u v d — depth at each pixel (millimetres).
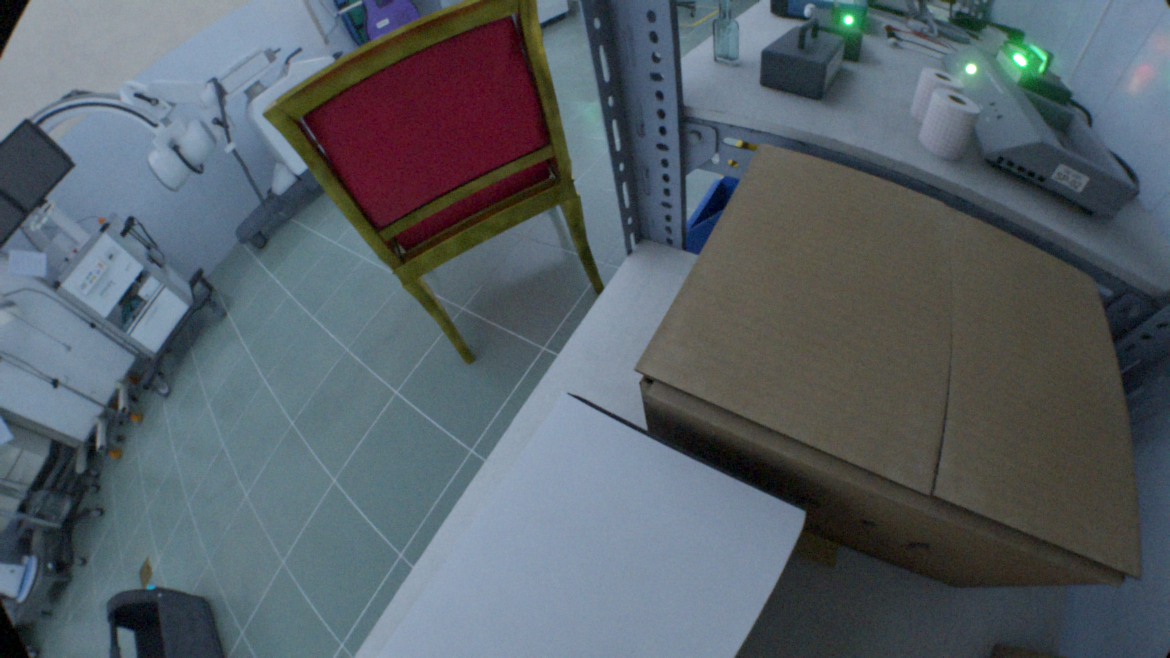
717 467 186
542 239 1560
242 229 2031
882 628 206
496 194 1012
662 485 184
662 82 295
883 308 185
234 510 1075
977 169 224
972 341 161
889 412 156
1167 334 124
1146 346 143
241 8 1577
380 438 1174
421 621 158
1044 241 188
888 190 236
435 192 834
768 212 239
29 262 808
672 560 162
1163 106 146
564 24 3785
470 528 185
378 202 761
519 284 1442
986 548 126
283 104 445
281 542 989
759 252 222
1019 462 120
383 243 843
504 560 173
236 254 2277
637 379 377
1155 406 149
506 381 1219
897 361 168
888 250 206
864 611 219
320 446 1191
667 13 239
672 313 209
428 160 757
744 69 359
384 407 1241
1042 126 181
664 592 154
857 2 415
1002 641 159
